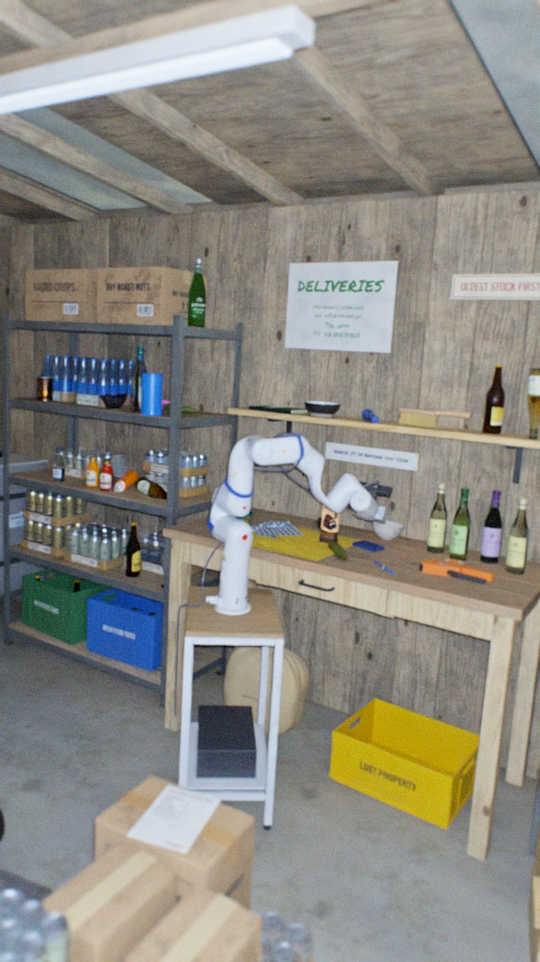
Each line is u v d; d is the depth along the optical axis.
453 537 2.581
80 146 2.935
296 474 3.174
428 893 2.122
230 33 1.370
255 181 2.855
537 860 1.994
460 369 2.729
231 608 2.400
